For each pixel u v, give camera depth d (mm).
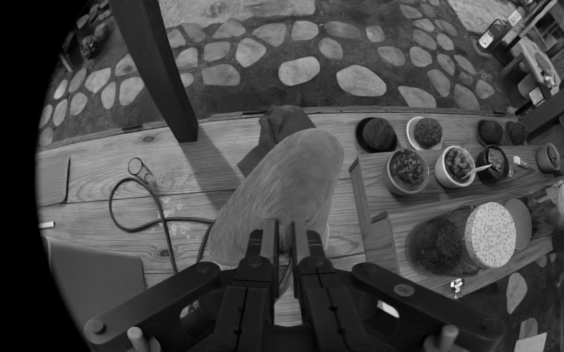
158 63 316
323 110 679
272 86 1624
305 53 1763
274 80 1641
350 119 689
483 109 2034
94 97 1276
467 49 2279
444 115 776
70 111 1184
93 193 461
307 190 150
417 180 517
